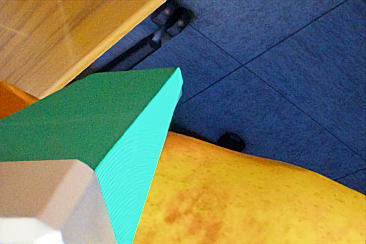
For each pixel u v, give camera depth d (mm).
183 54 1595
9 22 224
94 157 95
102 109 115
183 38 1557
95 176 79
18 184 77
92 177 79
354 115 1530
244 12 1436
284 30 1430
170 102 126
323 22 1376
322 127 1597
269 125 1661
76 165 79
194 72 1625
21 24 223
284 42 1454
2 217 73
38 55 231
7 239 72
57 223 73
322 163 1689
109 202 94
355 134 1573
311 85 1514
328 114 1559
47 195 75
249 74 1562
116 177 98
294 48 1456
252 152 1759
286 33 1434
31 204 74
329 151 1648
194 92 1676
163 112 121
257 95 1602
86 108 117
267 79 1552
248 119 1674
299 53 1460
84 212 77
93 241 78
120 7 201
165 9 1450
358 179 1682
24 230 72
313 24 1390
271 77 1543
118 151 100
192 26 1520
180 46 1580
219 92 1643
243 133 1719
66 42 221
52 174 78
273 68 1521
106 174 94
